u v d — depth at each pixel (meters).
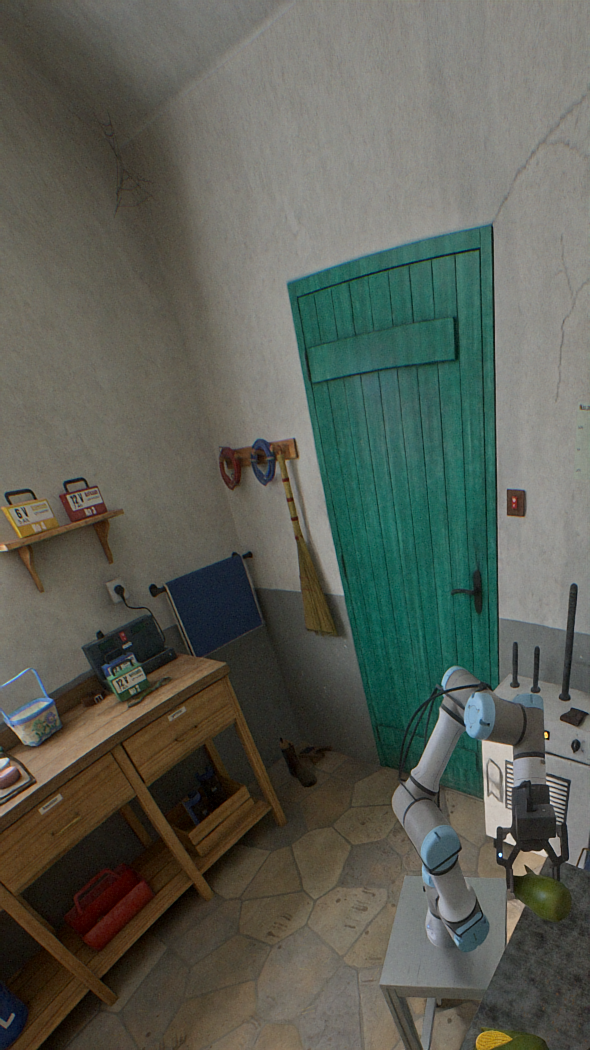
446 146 0.865
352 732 2.658
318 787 2.595
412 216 0.988
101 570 1.513
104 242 1.162
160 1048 1.514
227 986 1.702
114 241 1.180
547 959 0.854
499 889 1.175
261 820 2.392
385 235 1.040
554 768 1.703
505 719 0.626
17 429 1.117
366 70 0.840
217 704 1.758
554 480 1.347
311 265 1.155
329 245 1.101
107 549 1.483
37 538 1.176
